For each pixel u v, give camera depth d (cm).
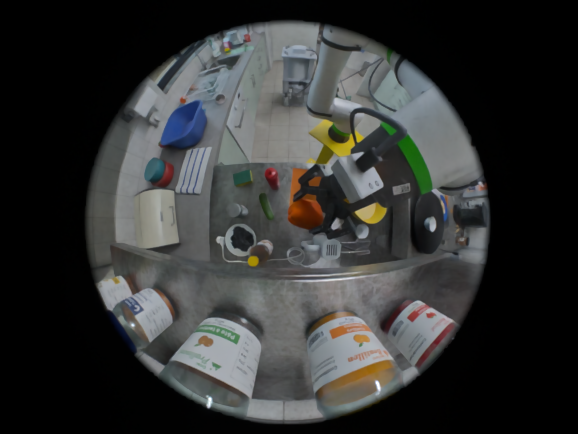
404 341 7.0
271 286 11.3
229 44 55.7
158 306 9.0
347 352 5.8
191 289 11.3
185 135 48.7
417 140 6.0
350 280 11.3
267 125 154.3
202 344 6.1
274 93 154.3
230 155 90.1
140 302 7.3
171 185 63.3
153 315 7.7
